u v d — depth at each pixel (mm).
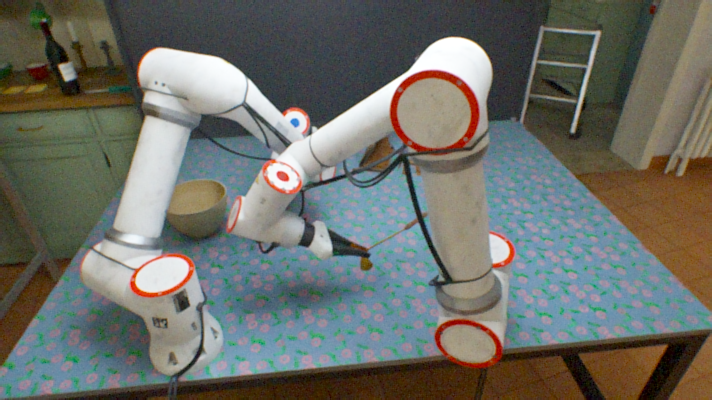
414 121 576
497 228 1285
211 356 922
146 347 959
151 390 913
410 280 1115
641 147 2988
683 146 2920
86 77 2101
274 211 850
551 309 1027
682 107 2826
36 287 2203
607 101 4064
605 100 4055
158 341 871
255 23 1598
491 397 1668
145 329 1001
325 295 1077
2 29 2100
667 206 2677
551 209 1359
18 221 2161
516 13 1672
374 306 1045
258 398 1682
